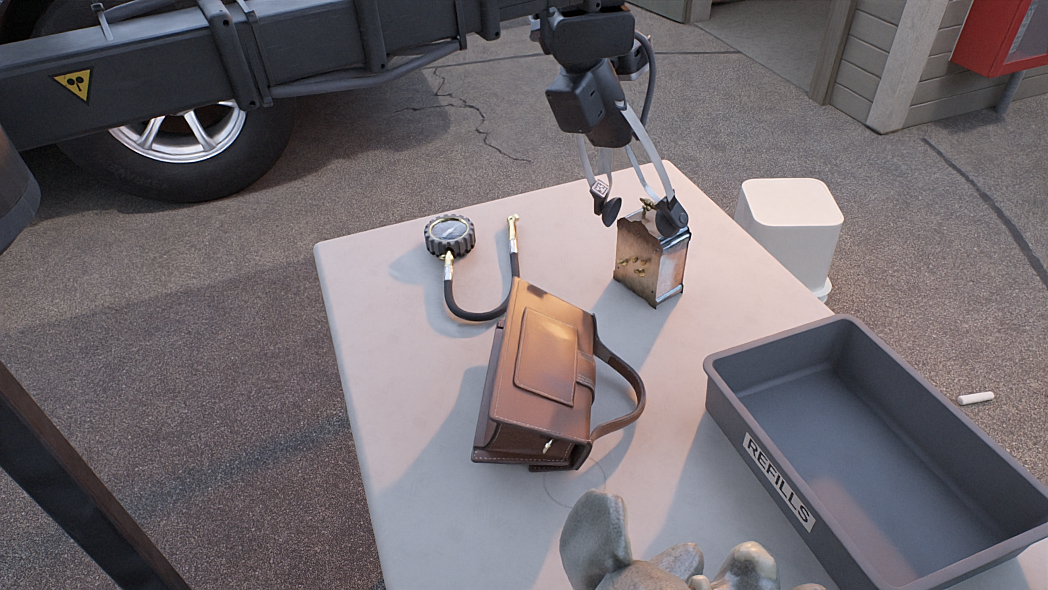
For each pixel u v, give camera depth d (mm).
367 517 1462
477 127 2811
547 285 880
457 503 644
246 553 1412
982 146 2505
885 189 2321
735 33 3460
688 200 1014
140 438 1655
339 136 2809
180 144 2396
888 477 638
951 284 1939
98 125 382
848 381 727
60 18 1942
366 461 686
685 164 2509
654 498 638
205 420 1689
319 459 1583
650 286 823
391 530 625
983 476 596
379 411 734
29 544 1451
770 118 2749
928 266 2003
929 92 2551
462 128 2811
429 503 645
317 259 952
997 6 2257
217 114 2390
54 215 2449
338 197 2450
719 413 679
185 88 393
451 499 647
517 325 690
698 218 978
